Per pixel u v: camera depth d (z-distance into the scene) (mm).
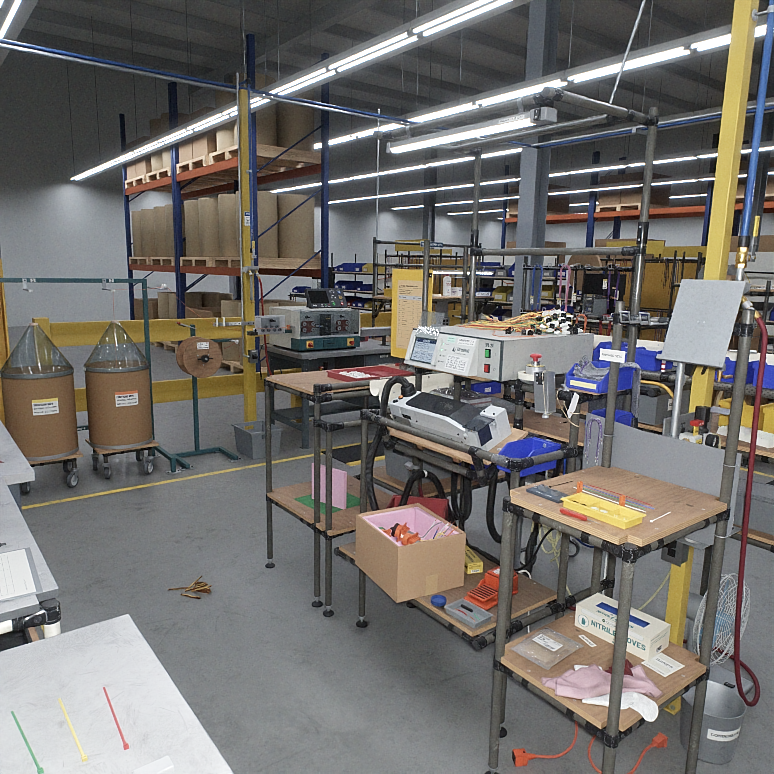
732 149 1916
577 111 18510
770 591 3090
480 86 16200
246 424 5259
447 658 2502
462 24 4786
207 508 3979
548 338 2368
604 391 2020
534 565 3308
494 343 2257
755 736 2116
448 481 3360
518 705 2241
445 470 3396
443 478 3402
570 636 1922
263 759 1971
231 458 5013
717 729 1959
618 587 3097
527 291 7949
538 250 2474
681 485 1839
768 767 1984
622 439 1978
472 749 2031
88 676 1014
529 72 7602
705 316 1681
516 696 2288
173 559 3285
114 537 3531
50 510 3892
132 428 4445
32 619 1173
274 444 5081
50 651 1077
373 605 2882
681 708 2060
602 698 1634
